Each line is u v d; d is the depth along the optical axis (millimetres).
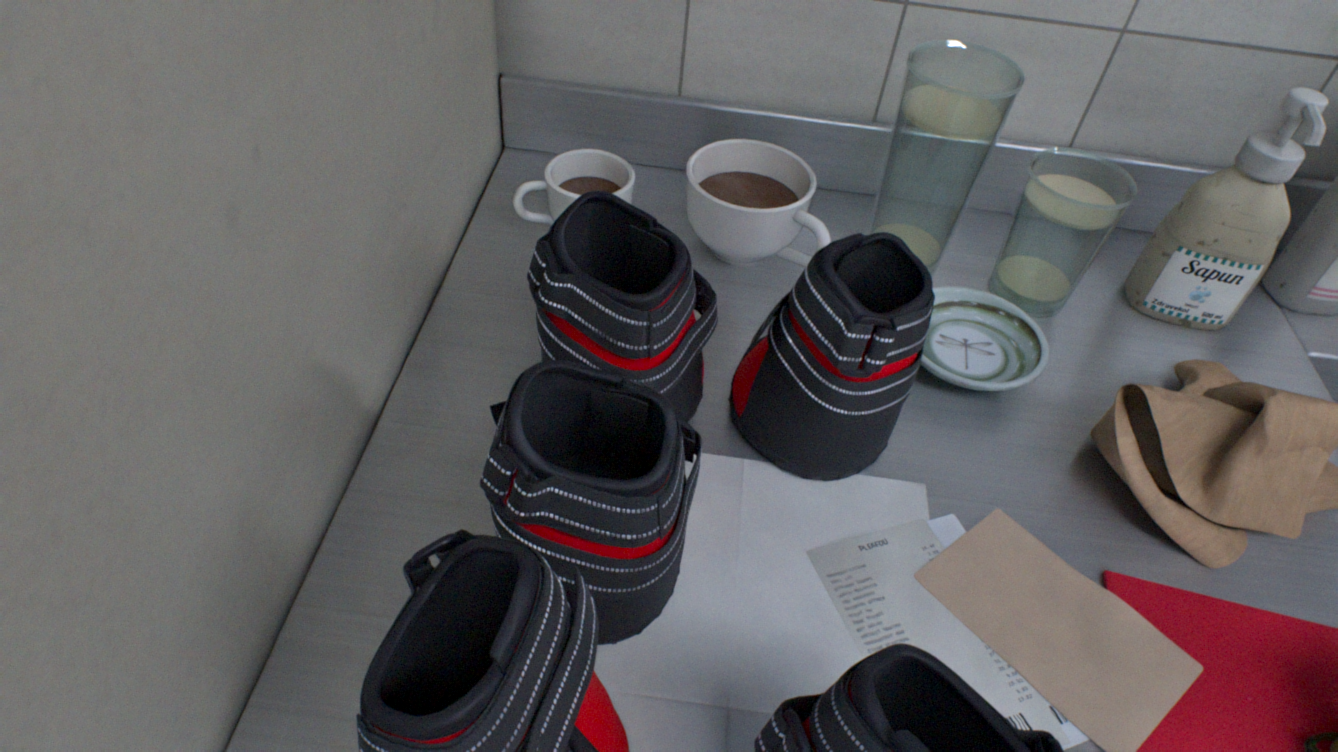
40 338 237
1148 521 496
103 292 259
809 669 416
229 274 327
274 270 361
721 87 660
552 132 694
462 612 341
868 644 427
